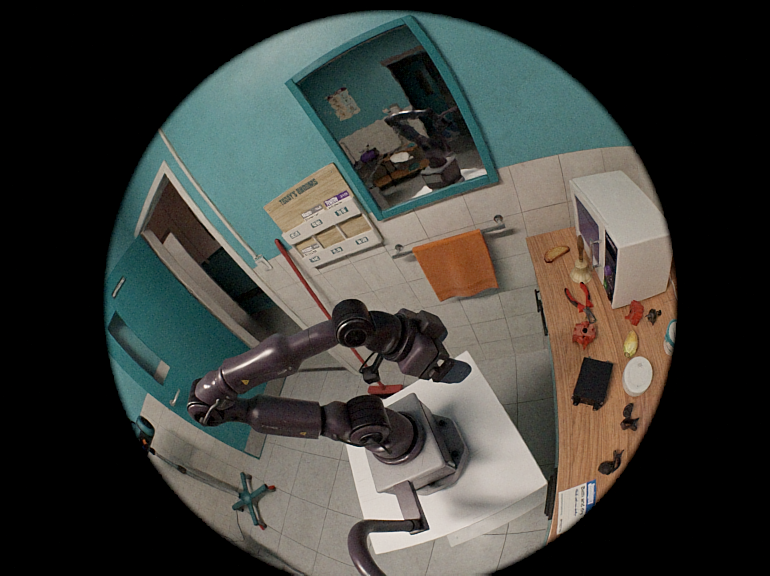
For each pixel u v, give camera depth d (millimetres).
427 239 1131
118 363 1091
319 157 925
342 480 1602
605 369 495
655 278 471
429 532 517
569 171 752
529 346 1542
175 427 1578
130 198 1146
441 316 1483
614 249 488
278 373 342
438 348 374
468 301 1358
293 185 1034
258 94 720
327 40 554
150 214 1324
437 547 1021
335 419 442
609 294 587
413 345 365
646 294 519
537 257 891
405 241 1161
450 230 1075
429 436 553
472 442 651
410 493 477
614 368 510
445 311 1447
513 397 1461
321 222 1116
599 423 454
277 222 1182
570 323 670
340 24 498
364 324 333
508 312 1359
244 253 1396
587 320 642
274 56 592
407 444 517
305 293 1558
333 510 1450
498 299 1305
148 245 1539
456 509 537
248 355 339
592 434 449
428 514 558
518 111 656
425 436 557
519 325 1417
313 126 828
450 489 586
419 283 1331
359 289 1445
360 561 203
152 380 1367
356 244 1176
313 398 2271
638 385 410
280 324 3448
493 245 1082
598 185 606
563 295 739
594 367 517
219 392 338
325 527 1365
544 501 933
